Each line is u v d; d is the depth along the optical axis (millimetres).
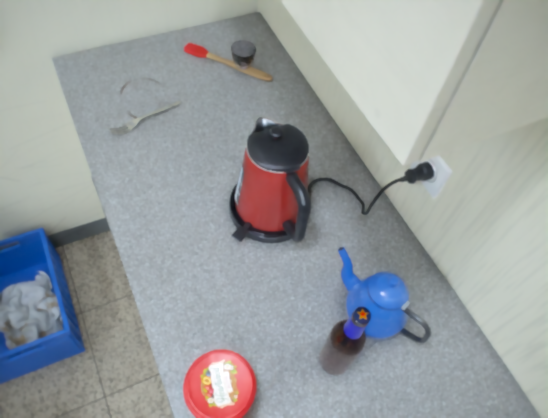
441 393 907
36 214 1787
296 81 1325
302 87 1315
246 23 1439
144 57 1329
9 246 1864
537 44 398
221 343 925
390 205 1127
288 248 1046
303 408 874
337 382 903
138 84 1273
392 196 1124
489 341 968
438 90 394
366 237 1076
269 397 880
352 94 515
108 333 1824
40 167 1616
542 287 798
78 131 1174
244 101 1271
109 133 1178
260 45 1392
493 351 958
